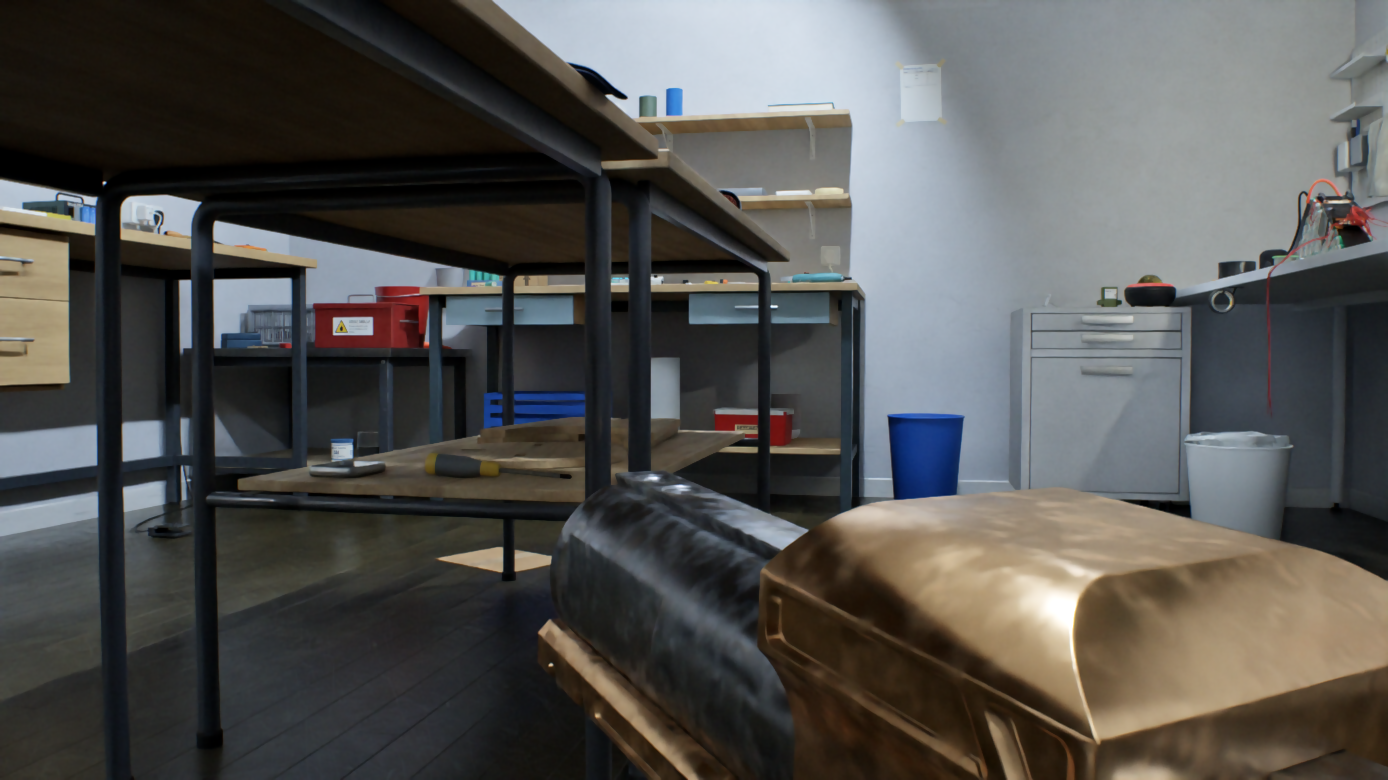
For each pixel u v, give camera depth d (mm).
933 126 3835
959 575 429
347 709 1534
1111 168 3715
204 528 1363
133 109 883
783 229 3955
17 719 1461
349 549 2807
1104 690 350
